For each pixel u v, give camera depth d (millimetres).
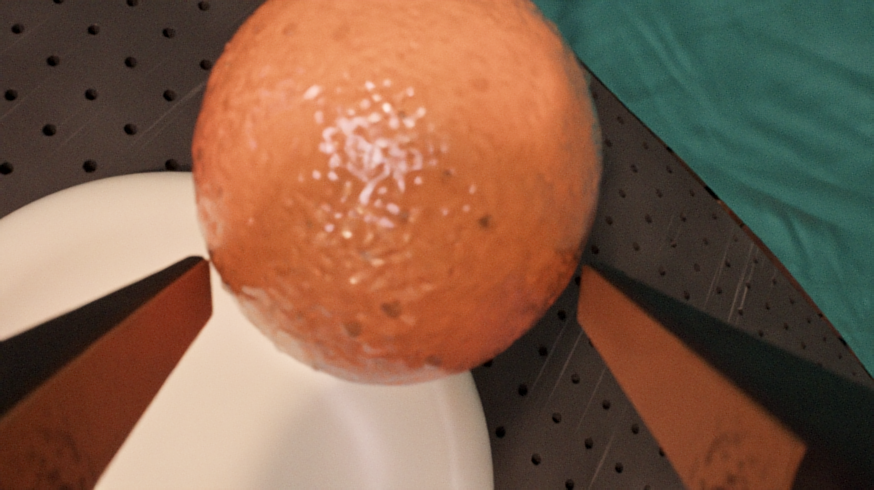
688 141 412
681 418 73
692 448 70
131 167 255
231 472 230
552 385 319
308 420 249
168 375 91
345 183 79
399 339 91
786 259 444
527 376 314
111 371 71
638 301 93
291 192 81
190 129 272
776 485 52
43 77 247
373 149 78
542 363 320
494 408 300
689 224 409
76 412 62
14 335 67
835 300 443
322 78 79
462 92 80
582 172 93
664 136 419
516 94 82
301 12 84
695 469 69
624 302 95
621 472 322
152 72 272
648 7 354
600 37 388
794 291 447
